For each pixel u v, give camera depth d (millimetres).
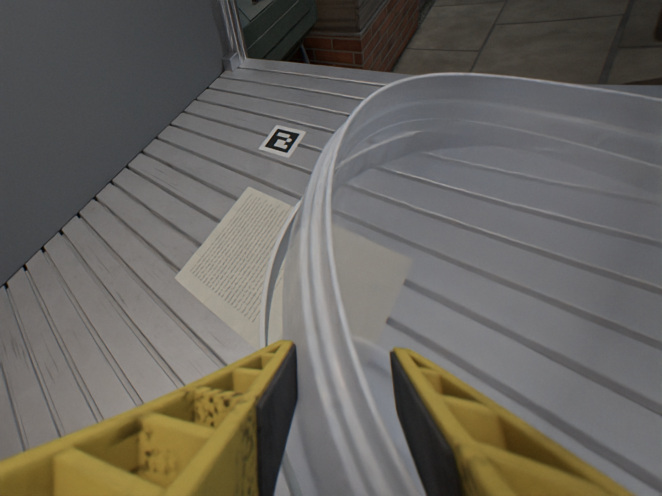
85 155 808
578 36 1585
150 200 739
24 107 703
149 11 848
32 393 501
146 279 584
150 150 887
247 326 446
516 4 1947
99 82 799
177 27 908
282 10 1261
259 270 501
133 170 867
